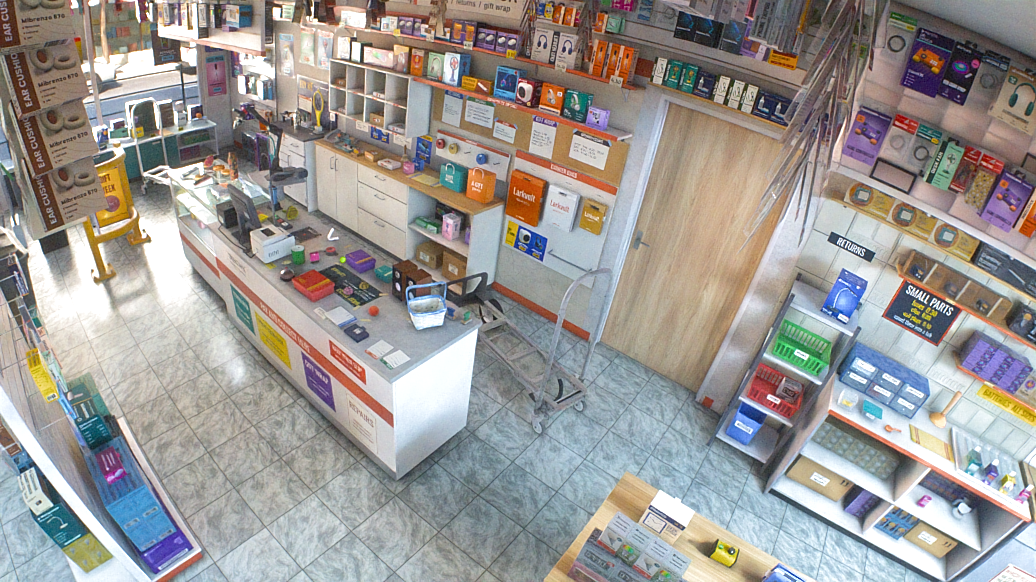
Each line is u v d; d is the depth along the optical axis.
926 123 1.587
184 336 3.270
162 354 3.071
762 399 2.946
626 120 3.100
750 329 3.136
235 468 2.487
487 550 2.394
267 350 3.083
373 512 2.463
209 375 3.018
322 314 2.378
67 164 0.501
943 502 2.383
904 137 1.674
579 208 3.575
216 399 2.865
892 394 2.493
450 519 2.516
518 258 4.157
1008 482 1.883
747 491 2.931
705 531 1.667
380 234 4.549
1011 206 1.395
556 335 2.710
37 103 0.424
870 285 2.524
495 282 4.433
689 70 2.582
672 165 3.115
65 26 0.416
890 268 2.416
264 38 2.034
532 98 3.232
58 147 0.477
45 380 1.175
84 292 3.417
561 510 2.673
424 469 2.765
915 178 1.702
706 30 2.421
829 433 2.671
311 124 5.116
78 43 4.251
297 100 5.278
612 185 3.346
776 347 2.797
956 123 1.512
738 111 2.507
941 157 1.519
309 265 2.724
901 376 2.409
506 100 3.377
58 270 3.578
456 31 3.430
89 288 3.474
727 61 2.543
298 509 2.376
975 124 1.464
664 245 3.385
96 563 1.686
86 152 0.514
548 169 3.601
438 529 2.452
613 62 2.847
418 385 2.325
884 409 2.463
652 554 1.201
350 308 2.457
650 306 3.649
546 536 2.516
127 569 1.601
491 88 3.438
